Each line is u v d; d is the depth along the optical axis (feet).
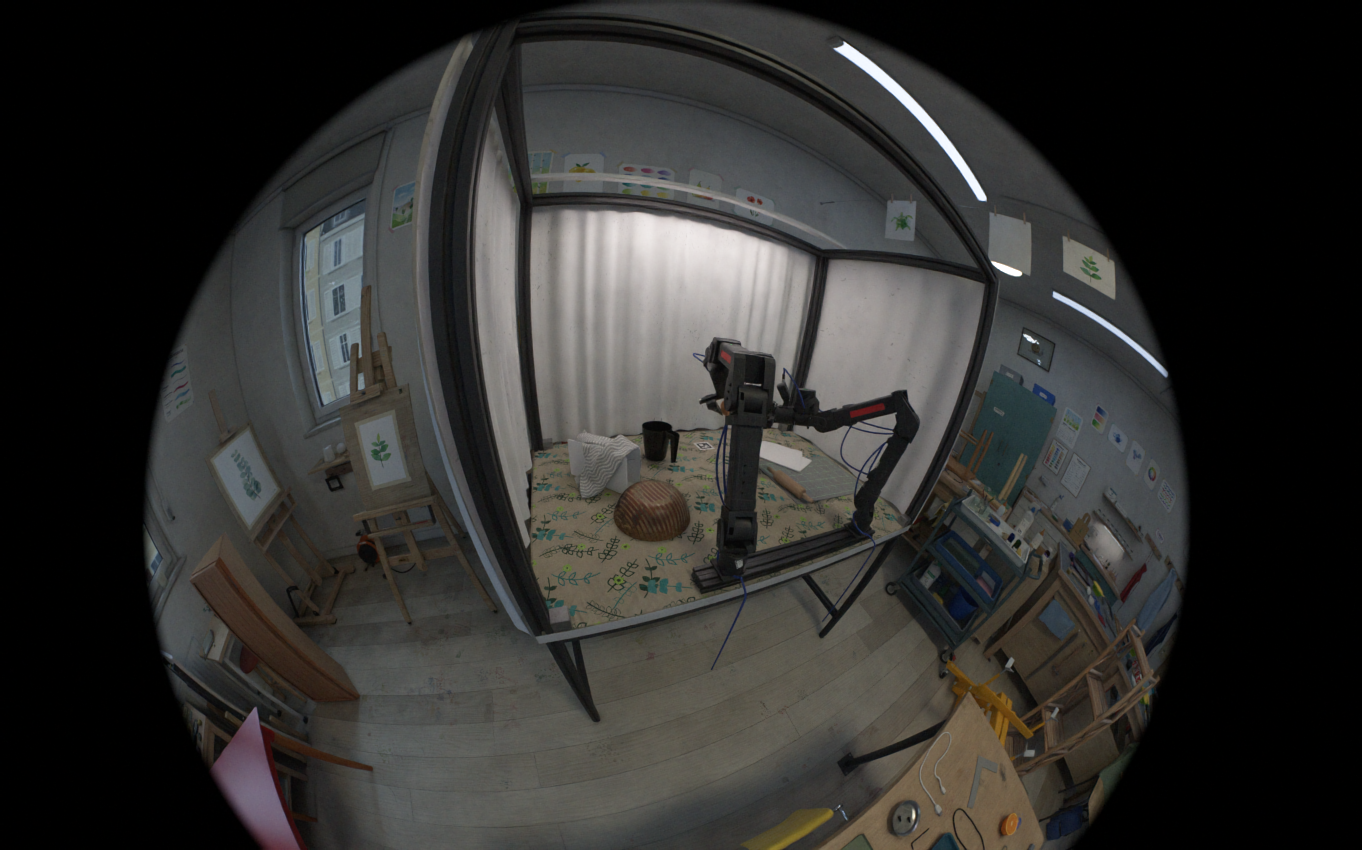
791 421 2.693
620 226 2.372
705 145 2.564
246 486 1.568
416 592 4.705
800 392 2.505
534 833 2.084
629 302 3.029
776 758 3.161
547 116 1.440
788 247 2.939
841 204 3.719
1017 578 3.240
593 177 1.514
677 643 4.673
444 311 0.604
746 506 1.906
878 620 5.043
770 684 4.117
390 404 2.656
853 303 3.047
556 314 2.848
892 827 0.856
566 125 1.724
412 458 3.096
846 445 3.983
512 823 2.120
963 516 3.664
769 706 3.823
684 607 2.076
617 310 3.091
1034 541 2.941
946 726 1.378
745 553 2.042
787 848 2.040
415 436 3.000
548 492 2.979
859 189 3.349
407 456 3.051
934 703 3.405
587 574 2.189
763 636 4.830
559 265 2.460
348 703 2.495
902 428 1.869
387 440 2.825
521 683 3.810
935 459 2.474
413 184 1.423
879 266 2.348
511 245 1.931
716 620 5.069
